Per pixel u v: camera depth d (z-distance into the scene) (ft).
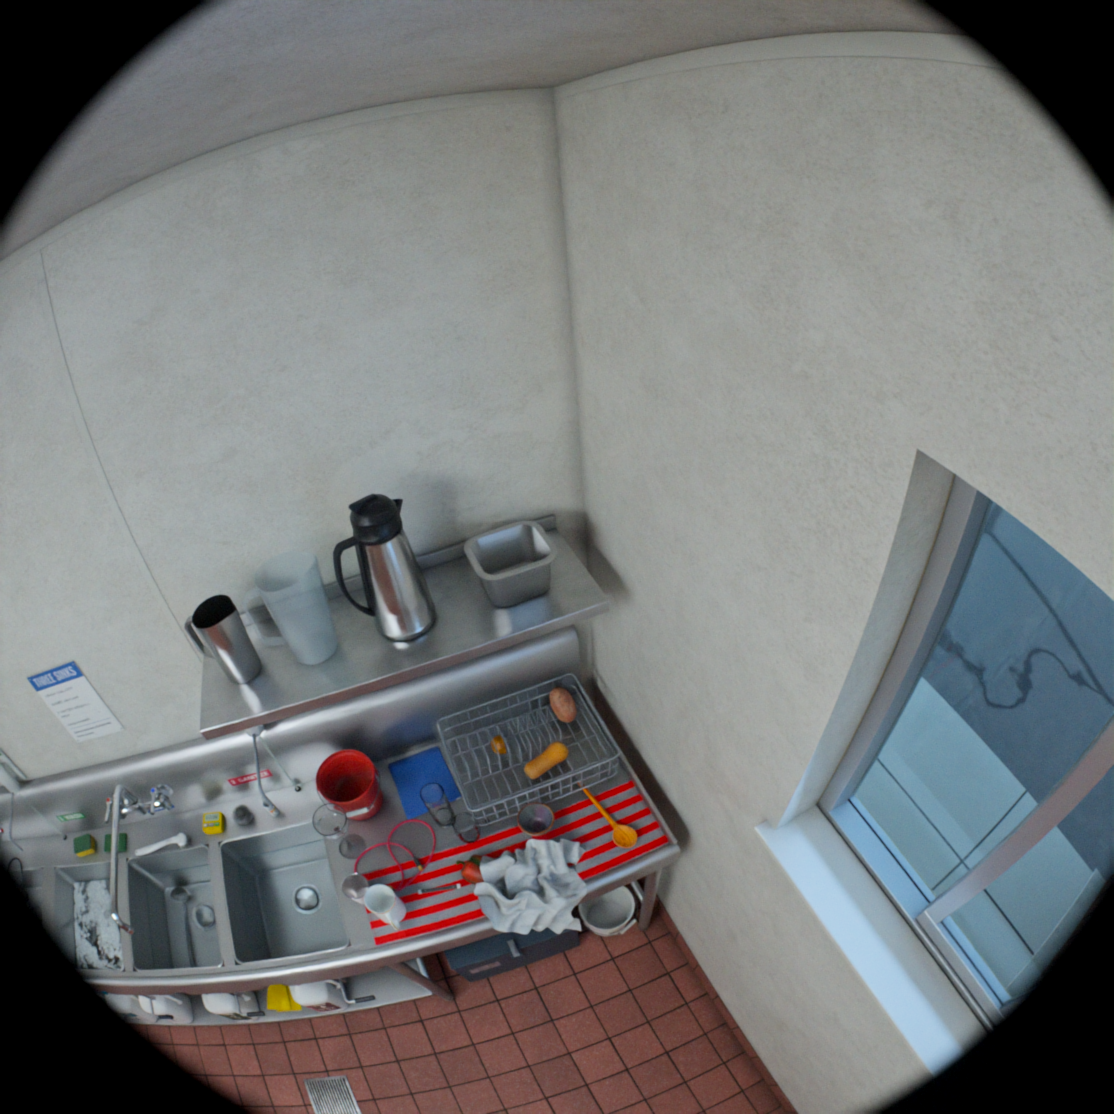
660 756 4.795
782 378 2.137
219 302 2.856
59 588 3.169
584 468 4.545
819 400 1.980
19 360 2.277
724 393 2.545
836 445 1.969
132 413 2.919
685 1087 4.334
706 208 2.159
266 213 2.692
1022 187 0.871
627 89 2.253
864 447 1.834
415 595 3.755
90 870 3.908
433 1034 5.093
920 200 1.213
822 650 2.374
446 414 3.922
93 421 2.793
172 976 3.097
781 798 2.997
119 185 1.974
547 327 3.862
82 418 2.734
